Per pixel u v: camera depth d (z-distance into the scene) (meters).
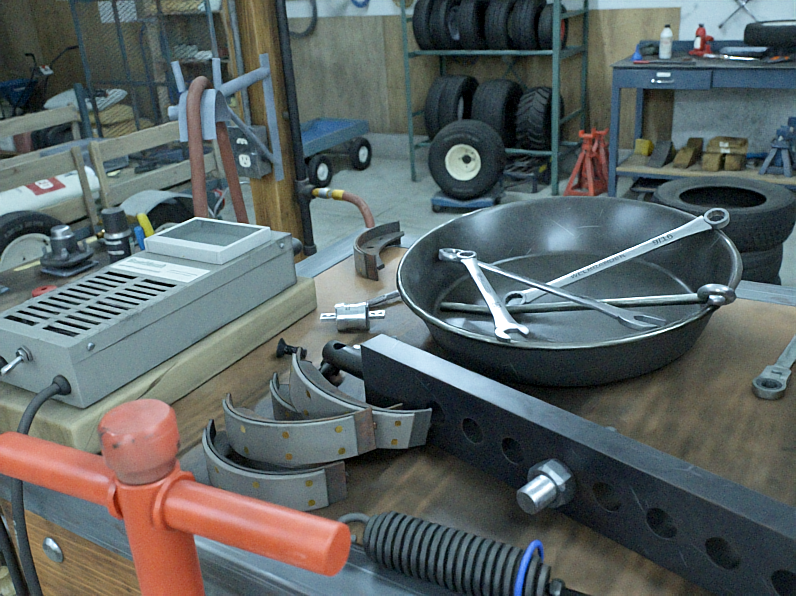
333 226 5.093
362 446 0.564
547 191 5.466
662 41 4.823
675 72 4.612
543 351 0.649
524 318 0.792
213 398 0.715
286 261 0.828
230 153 1.534
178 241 0.784
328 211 5.399
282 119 1.929
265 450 0.561
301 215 2.010
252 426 0.561
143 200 3.863
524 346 0.640
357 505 0.561
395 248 1.041
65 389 0.628
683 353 0.728
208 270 0.743
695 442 0.601
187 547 0.431
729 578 0.452
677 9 5.057
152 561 0.422
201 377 0.733
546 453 0.531
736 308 0.808
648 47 5.082
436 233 0.866
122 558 0.616
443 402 0.596
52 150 4.734
